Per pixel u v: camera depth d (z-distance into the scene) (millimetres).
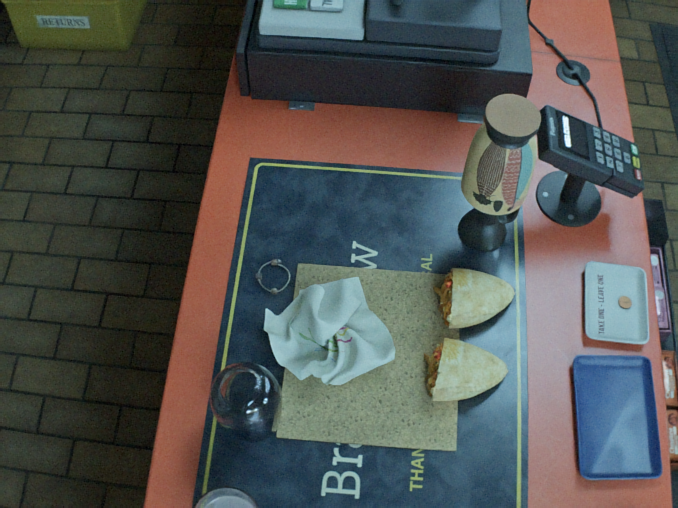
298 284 1117
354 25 1170
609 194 1207
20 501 1854
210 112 2485
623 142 1126
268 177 1215
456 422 1016
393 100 1272
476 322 1074
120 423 1968
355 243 1157
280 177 1215
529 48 1218
